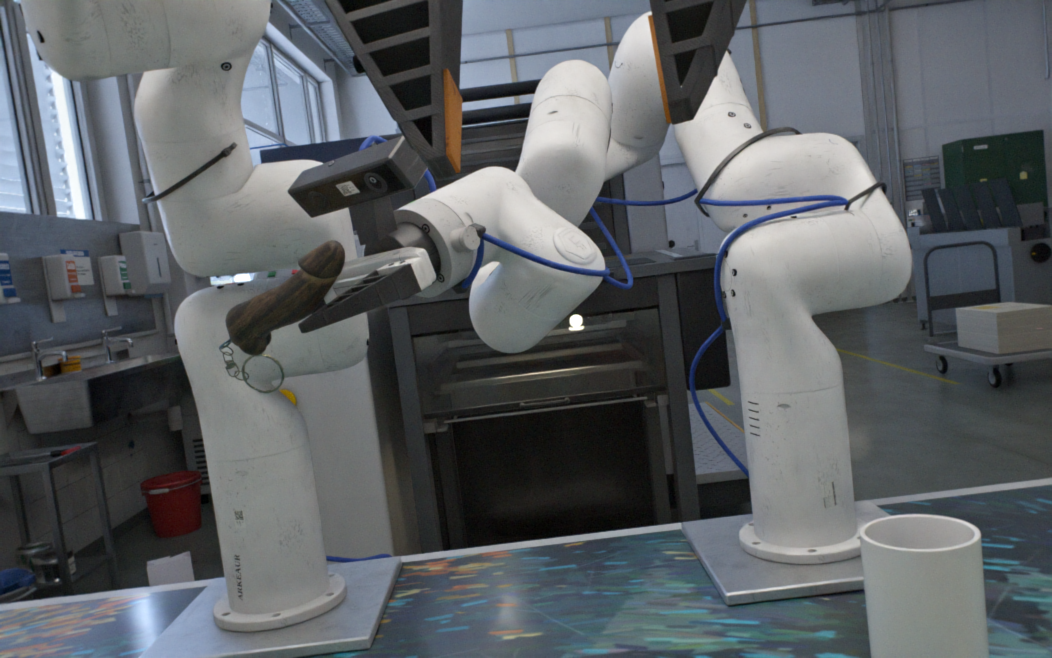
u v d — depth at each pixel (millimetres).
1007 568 748
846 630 670
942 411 4789
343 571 915
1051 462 3620
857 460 4009
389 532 2376
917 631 532
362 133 11059
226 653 740
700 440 3824
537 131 836
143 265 4606
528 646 709
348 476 2358
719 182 849
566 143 812
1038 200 10590
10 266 3610
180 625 817
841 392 796
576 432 2913
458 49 222
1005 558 770
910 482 3581
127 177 4845
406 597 850
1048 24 10910
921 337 7783
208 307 775
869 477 3720
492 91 3497
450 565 928
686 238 11258
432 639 745
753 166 836
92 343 4168
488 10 10032
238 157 726
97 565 3218
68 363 3835
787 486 793
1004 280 6733
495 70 10982
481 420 2910
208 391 776
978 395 5086
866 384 5855
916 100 11002
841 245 774
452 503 2937
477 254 687
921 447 4100
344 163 641
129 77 4852
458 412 2297
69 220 4123
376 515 2368
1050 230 6571
